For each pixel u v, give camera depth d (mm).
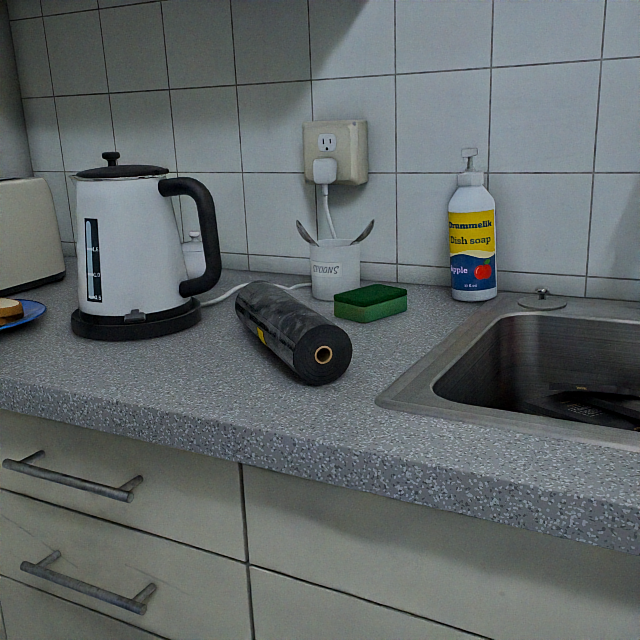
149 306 951
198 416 695
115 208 921
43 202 1273
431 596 666
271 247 1313
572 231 1053
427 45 1083
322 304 1092
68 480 811
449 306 1052
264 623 781
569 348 983
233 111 1276
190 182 937
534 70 1021
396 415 679
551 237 1070
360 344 894
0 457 935
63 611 958
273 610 770
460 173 1061
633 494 527
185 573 822
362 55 1135
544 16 997
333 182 1174
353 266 1103
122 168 934
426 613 673
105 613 915
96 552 891
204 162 1334
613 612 583
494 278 1064
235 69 1251
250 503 745
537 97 1028
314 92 1191
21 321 1003
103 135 1434
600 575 580
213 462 755
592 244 1045
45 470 832
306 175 1183
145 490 818
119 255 931
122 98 1387
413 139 1131
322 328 746
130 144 1407
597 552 576
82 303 969
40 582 966
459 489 576
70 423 787
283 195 1272
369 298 987
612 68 974
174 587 838
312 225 1259
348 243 1150
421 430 645
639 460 577
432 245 1162
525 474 561
